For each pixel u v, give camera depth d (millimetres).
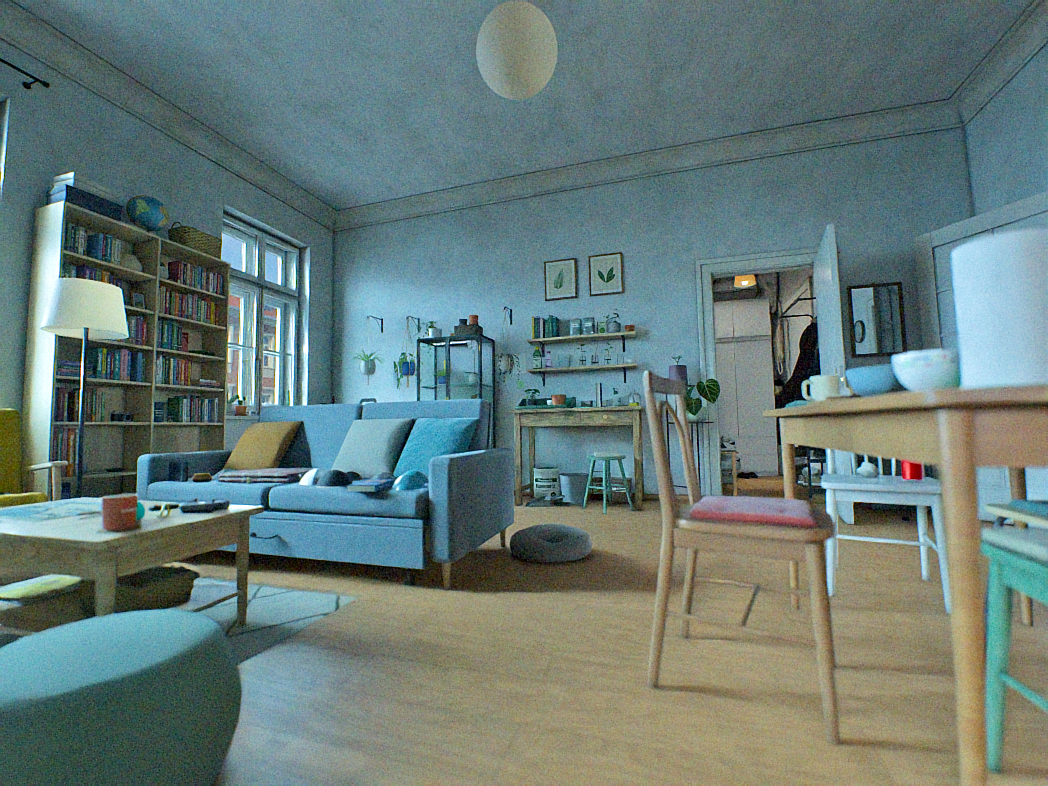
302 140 4052
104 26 2813
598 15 2853
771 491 4618
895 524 3019
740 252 4181
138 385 3203
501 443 4777
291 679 1275
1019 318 658
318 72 3272
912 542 1818
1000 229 2949
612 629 1567
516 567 2288
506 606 1789
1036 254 653
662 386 1401
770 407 5979
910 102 3645
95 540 1168
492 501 2384
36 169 2848
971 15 2826
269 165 4424
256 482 2402
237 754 972
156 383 3255
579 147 4248
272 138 4010
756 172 4177
